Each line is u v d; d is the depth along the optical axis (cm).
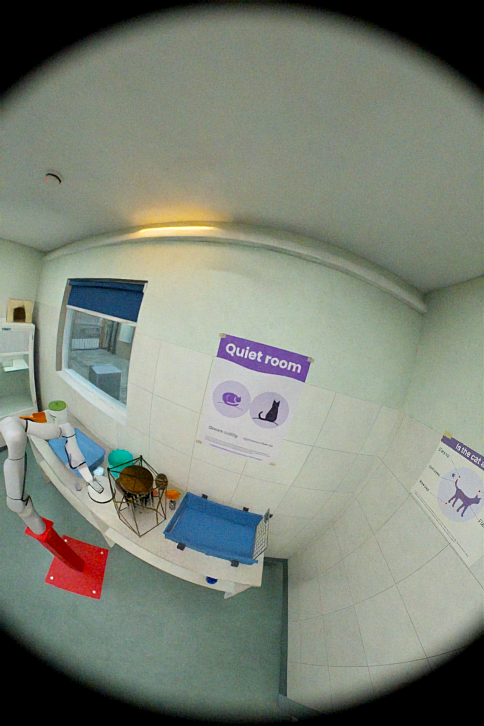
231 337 77.8
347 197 34.4
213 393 81.5
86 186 31.9
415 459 45.0
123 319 91.2
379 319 66.8
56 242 83.0
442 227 20.2
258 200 51.4
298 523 83.8
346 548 50.0
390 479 54.3
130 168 30.3
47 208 33.7
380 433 71.4
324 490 78.9
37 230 50.8
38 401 125.5
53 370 107.2
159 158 28.5
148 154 25.5
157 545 46.8
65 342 111.1
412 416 57.5
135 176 35.6
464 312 32.0
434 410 44.2
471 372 27.7
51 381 110.1
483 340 22.5
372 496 59.6
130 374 88.4
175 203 58.3
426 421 47.1
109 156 20.8
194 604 39.8
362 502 64.1
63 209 41.6
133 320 90.9
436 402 44.2
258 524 72.7
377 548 33.6
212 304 77.8
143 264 81.1
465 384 30.0
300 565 70.6
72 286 100.5
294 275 71.2
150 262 80.4
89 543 52.4
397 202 24.7
